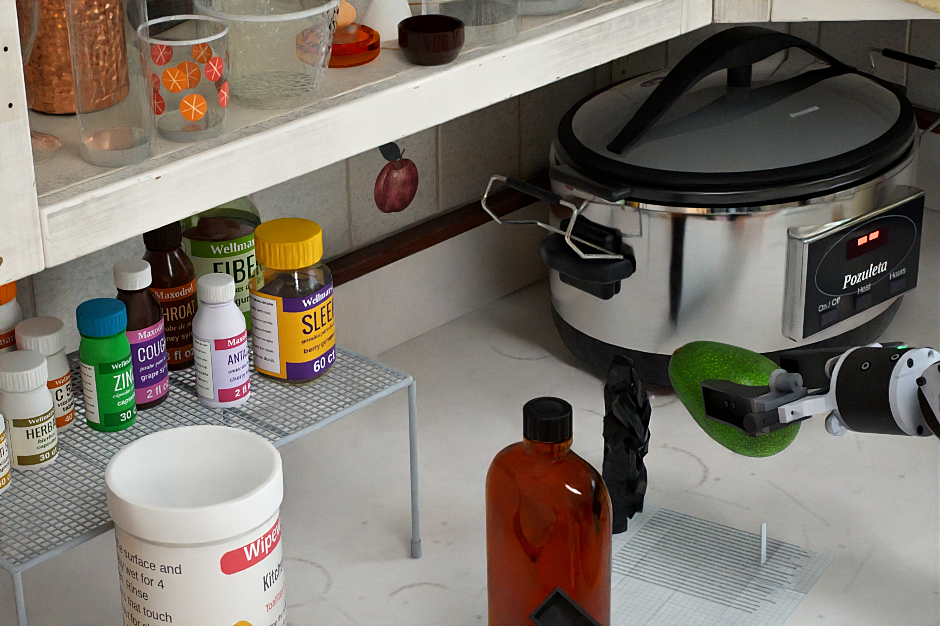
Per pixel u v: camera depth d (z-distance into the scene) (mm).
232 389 1417
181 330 1463
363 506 1598
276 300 1423
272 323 1433
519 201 1921
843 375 1299
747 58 1754
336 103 1313
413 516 1513
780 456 1663
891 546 1536
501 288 1944
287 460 1666
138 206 1205
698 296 1693
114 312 1362
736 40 1748
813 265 1684
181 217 1233
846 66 1866
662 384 1744
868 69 2159
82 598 1484
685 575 1502
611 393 1513
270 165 1275
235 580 1226
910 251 1776
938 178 2118
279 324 1430
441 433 1705
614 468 1530
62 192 1178
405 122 1355
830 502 1596
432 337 1872
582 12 1490
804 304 1695
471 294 1913
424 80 1358
